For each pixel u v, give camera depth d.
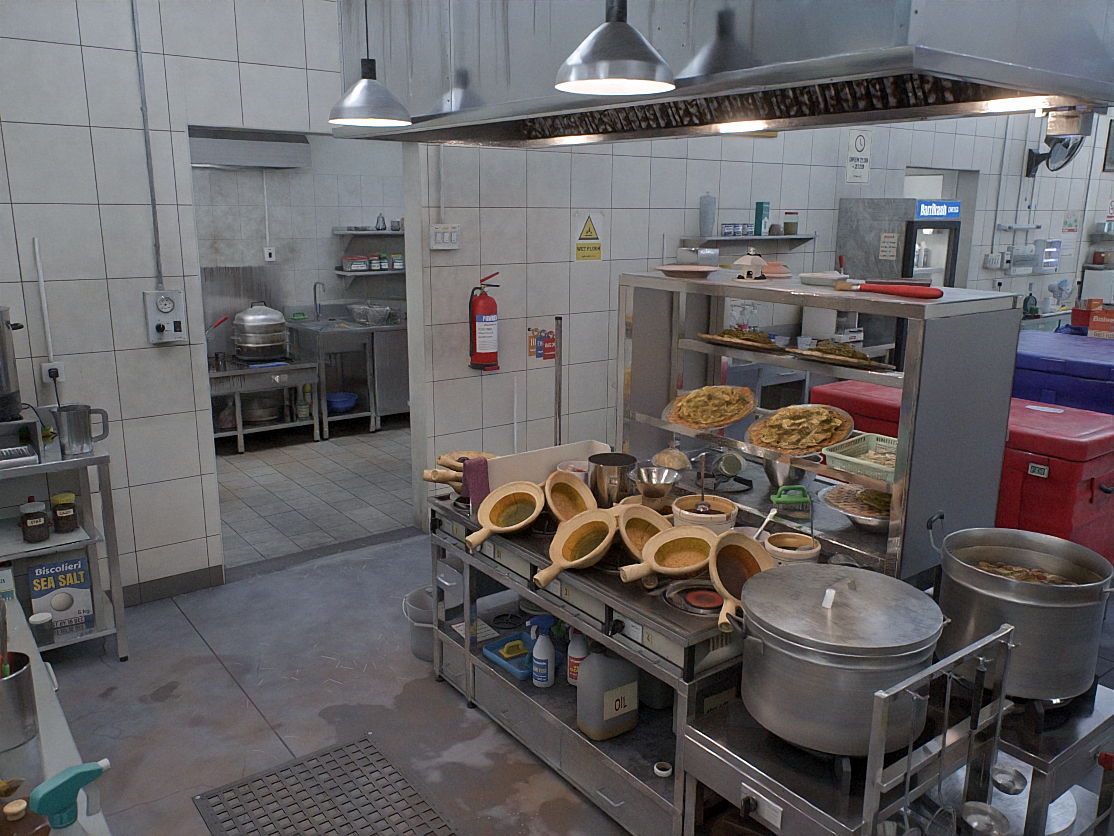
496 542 2.931
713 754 2.227
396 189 7.561
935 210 6.269
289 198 7.030
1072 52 1.699
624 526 2.660
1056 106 1.912
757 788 2.120
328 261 7.317
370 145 7.350
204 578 4.235
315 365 6.681
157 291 3.823
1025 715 2.335
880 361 6.481
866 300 2.500
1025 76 1.566
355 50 2.865
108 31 3.585
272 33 3.963
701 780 2.275
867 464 2.595
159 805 2.728
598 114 2.981
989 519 2.805
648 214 5.490
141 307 3.847
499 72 2.256
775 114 2.536
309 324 7.138
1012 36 1.564
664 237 5.583
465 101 2.399
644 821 2.541
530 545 2.829
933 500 2.574
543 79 2.119
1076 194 8.798
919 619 2.097
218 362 6.611
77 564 3.515
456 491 3.201
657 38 1.808
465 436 4.979
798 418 3.007
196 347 4.016
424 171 4.529
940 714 2.356
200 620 3.925
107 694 3.335
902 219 6.199
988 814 2.115
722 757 2.205
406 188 4.640
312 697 3.325
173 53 3.740
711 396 3.285
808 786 2.058
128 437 3.913
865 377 2.854
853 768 2.126
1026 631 2.253
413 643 3.618
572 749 2.787
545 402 5.277
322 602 4.111
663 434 3.618
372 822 2.653
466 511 3.170
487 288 4.735
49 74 3.492
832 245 6.638
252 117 3.977
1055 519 3.582
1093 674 2.340
